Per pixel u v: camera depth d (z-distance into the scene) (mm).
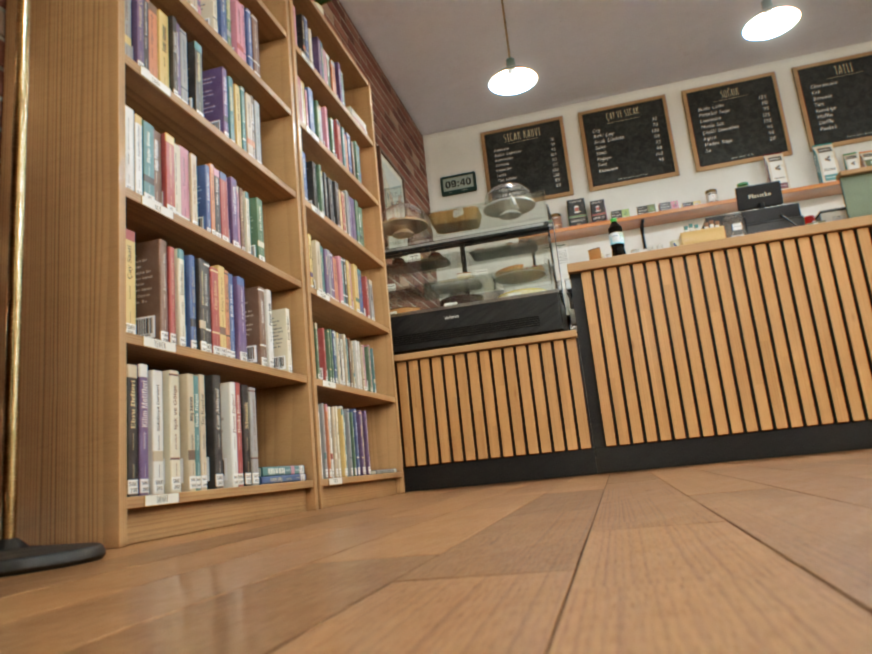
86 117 1486
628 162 5466
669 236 5300
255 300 2007
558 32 4706
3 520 1049
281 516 1924
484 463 3092
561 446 3012
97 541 1296
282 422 2197
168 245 1765
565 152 5599
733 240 2962
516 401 3095
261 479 1874
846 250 2871
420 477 3152
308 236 2450
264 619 451
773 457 2809
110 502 1304
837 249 2880
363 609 452
